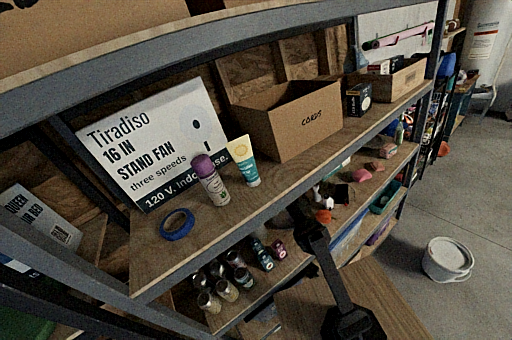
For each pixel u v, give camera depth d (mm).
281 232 972
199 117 637
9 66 208
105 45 223
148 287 411
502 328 946
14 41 202
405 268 1433
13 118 194
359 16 1182
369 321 464
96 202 704
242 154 549
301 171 599
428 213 1748
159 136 581
